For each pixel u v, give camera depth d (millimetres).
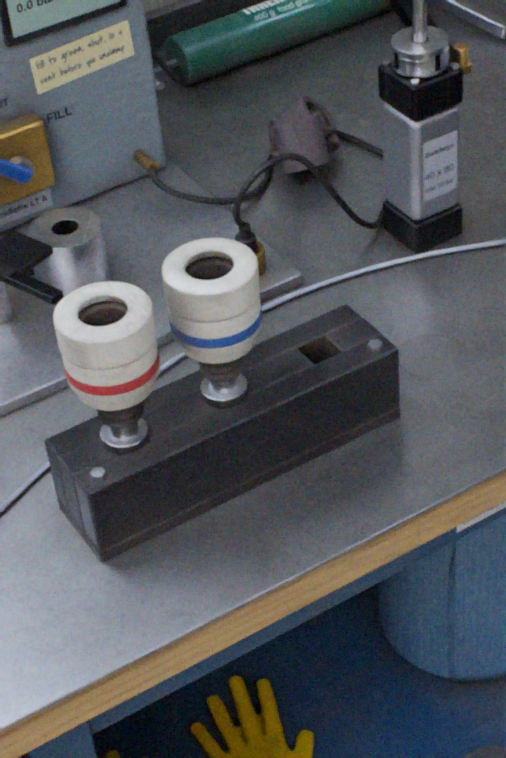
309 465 1221
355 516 1175
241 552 1156
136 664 1097
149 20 1705
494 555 1805
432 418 1251
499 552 1804
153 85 1479
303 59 1711
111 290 1092
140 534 1164
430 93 1321
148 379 1092
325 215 1480
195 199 1476
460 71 1328
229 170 1552
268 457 1195
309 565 1141
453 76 1326
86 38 1412
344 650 2007
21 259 1301
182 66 1666
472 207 1471
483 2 1778
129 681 1103
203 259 1130
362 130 1590
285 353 1215
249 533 1170
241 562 1149
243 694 1940
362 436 1242
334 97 1644
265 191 1519
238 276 1092
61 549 1173
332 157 1556
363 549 1168
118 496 1130
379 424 1245
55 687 1073
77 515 1163
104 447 1147
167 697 1972
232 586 1131
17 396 1294
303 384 1185
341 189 1511
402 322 1348
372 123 1599
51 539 1182
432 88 1320
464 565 1813
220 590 1129
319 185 1519
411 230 1407
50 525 1193
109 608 1125
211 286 1085
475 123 1583
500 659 1928
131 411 1124
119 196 1511
